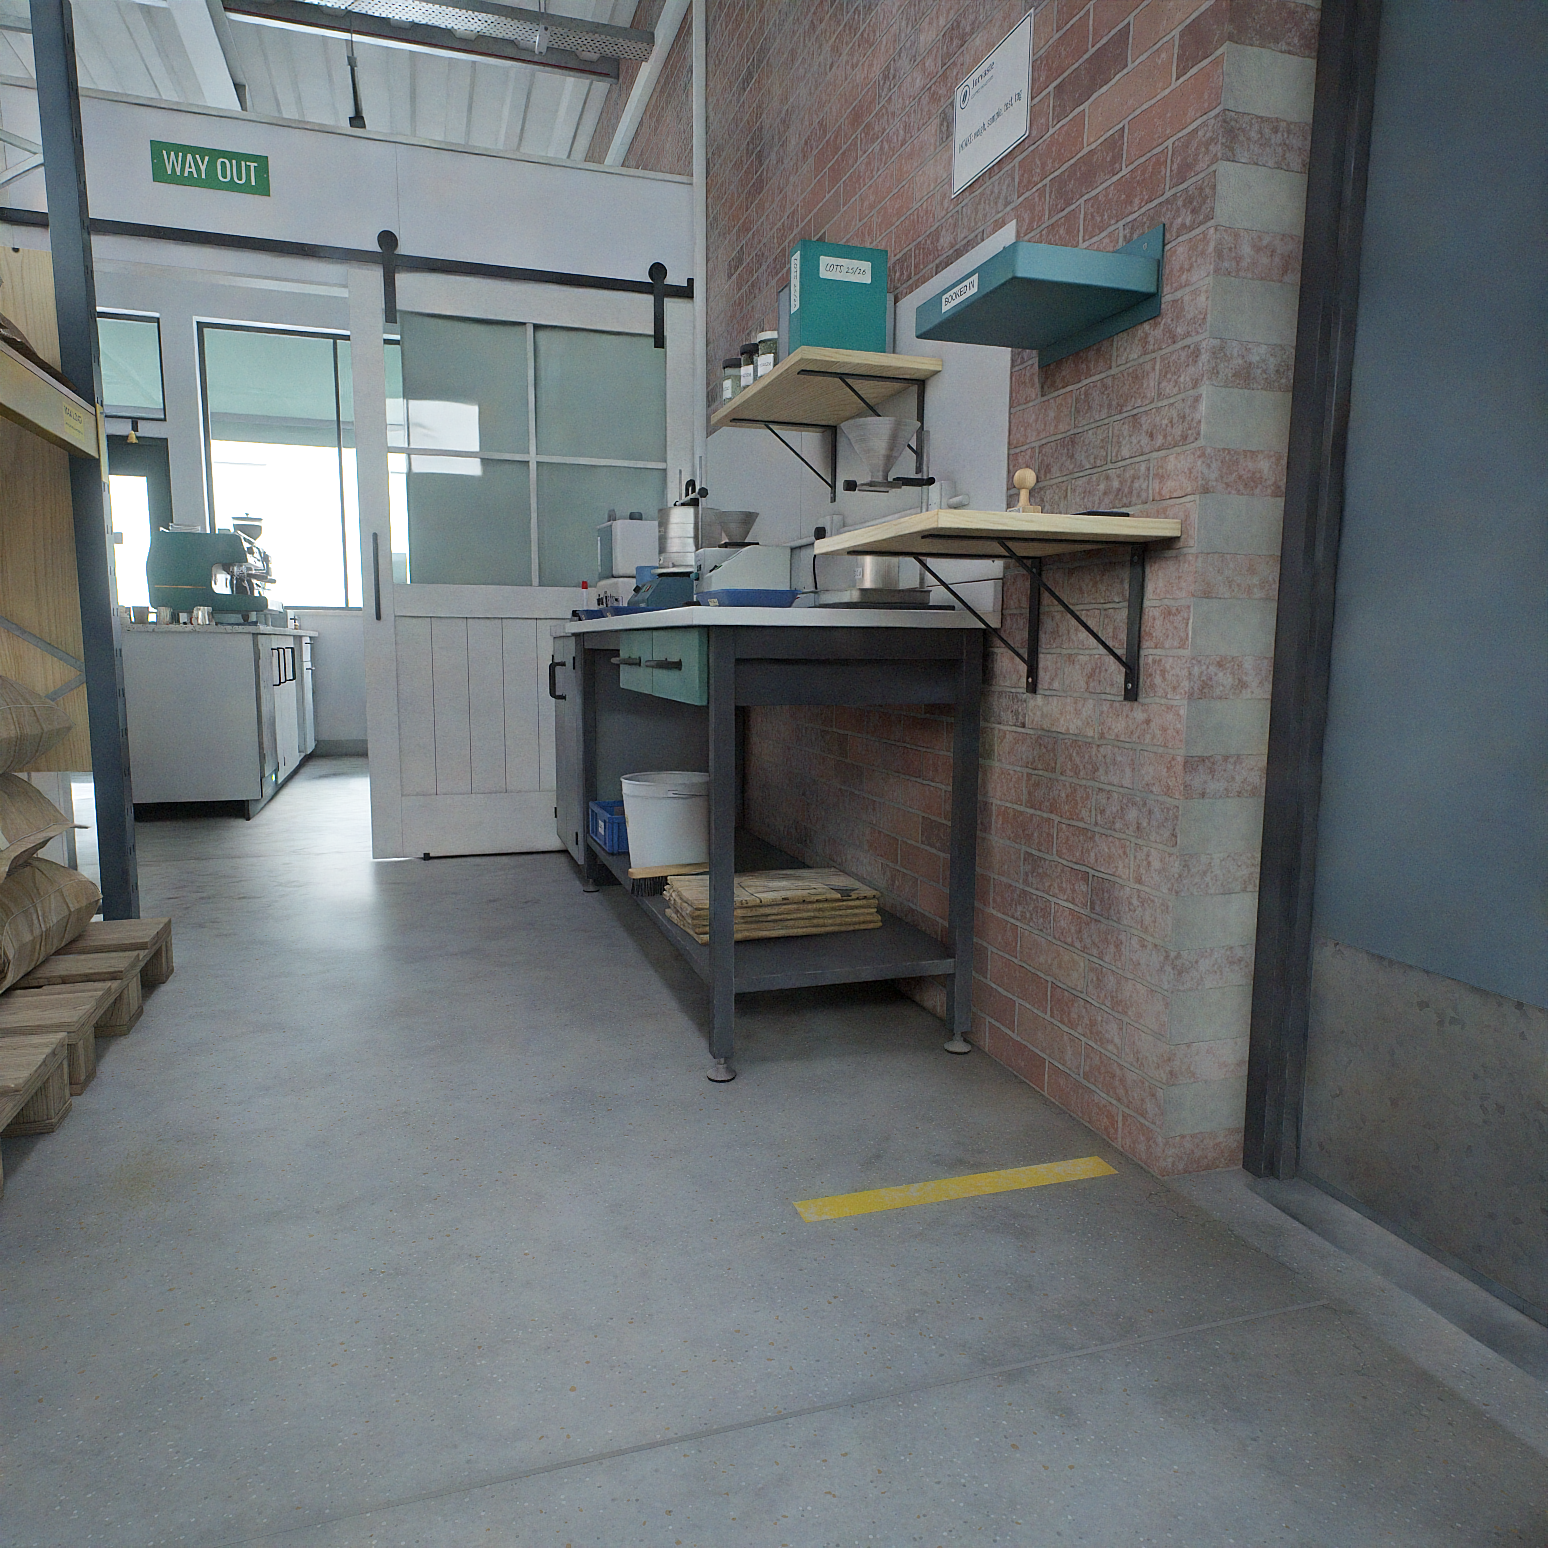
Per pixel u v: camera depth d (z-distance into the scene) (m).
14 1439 1.167
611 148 5.683
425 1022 2.427
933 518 1.526
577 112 6.166
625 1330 1.346
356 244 3.958
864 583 2.181
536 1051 2.257
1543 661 1.330
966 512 1.525
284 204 3.875
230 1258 1.501
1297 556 1.623
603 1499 1.084
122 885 2.794
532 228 4.129
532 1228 1.577
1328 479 1.592
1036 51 1.976
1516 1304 1.393
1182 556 1.639
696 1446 1.154
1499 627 1.381
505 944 3.056
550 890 3.727
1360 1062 1.605
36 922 2.292
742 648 2.020
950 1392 1.240
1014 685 2.110
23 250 2.641
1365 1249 1.537
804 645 2.056
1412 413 1.491
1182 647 1.644
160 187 3.760
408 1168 1.755
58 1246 1.532
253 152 3.829
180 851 4.382
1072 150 1.878
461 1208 1.632
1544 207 1.316
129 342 8.034
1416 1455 1.156
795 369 2.345
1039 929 2.052
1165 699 1.685
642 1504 1.078
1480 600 1.405
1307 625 1.632
